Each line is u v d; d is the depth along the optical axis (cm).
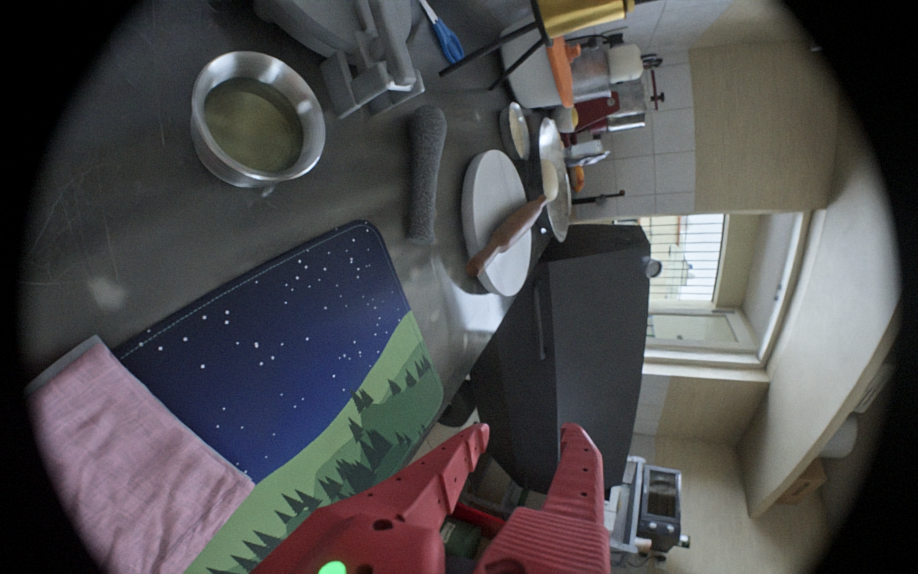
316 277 19.5
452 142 34.8
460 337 37.7
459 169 36.5
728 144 93.1
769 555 97.5
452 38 33.5
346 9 15.2
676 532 112.1
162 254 11.2
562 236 75.1
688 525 136.7
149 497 9.2
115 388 8.5
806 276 99.1
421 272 30.3
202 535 11.1
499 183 40.4
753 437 141.7
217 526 12.1
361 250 23.0
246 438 14.9
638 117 86.7
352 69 20.6
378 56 17.1
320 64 18.0
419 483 7.2
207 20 10.6
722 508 135.1
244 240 15.1
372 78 16.8
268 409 16.3
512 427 125.5
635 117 87.1
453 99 34.7
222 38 11.7
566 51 45.8
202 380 12.9
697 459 171.1
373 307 24.4
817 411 82.9
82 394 7.1
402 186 27.2
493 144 45.9
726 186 102.3
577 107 89.9
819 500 103.1
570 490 6.1
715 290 305.0
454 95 34.8
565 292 88.8
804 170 78.6
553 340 95.7
